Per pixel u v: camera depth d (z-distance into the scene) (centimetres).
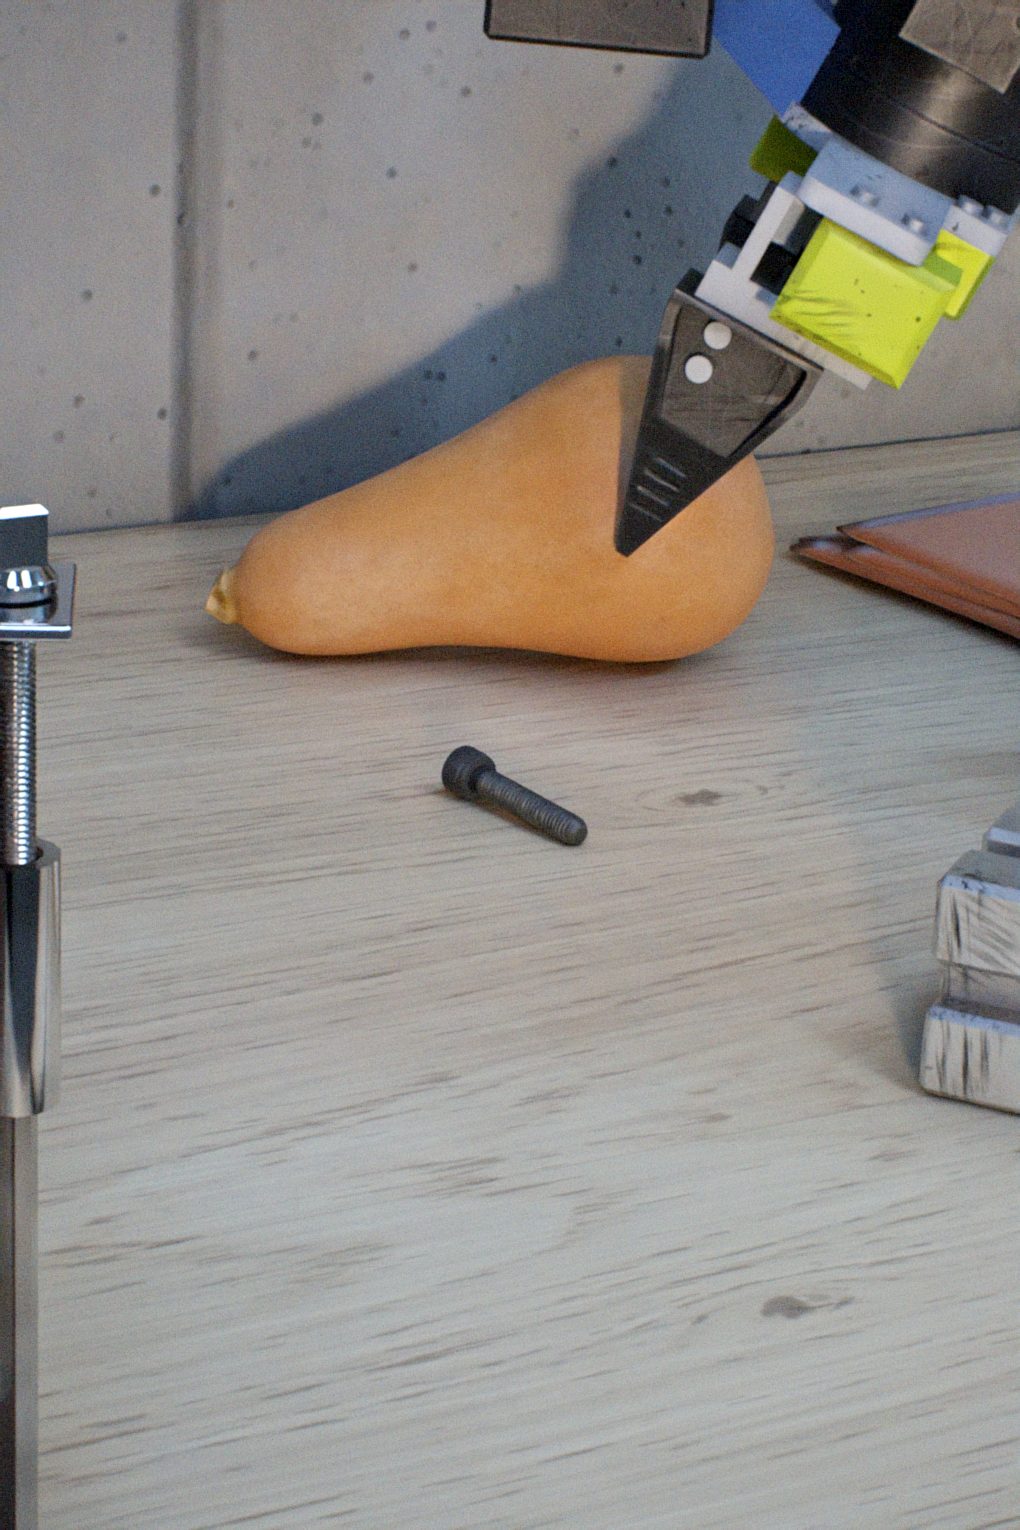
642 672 84.5
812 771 79.3
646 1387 56.0
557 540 81.6
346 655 84.7
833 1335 57.6
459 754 76.8
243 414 93.3
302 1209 60.6
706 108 96.3
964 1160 63.2
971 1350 57.4
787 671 84.9
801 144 82.3
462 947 70.3
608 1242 60.0
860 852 75.3
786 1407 55.6
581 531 81.3
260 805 76.3
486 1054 66.1
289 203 92.0
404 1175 61.8
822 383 100.7
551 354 96.7
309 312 93.2
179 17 89.1
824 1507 53.2
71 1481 53.0
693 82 95.9
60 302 90.1
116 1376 55.6
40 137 88.5
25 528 41.2
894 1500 53.4
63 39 87.9
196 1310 57.5
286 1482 53.2
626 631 82.4
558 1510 52.8
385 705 81.9
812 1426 55.2
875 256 73.7
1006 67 76.8
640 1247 59.9
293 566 82.8
